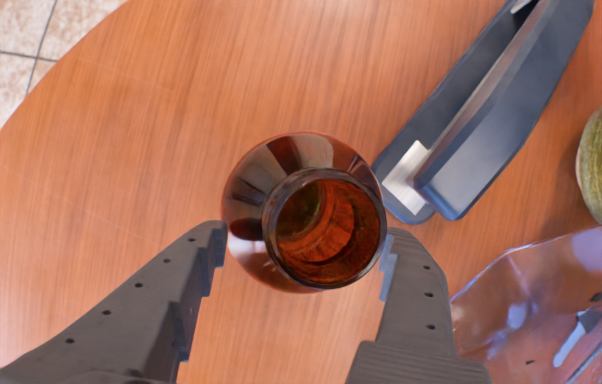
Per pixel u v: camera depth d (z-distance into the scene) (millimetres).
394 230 110
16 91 868
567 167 221
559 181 221
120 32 189
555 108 219
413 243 103
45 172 187
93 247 192
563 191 221
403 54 207
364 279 208
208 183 198
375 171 199
